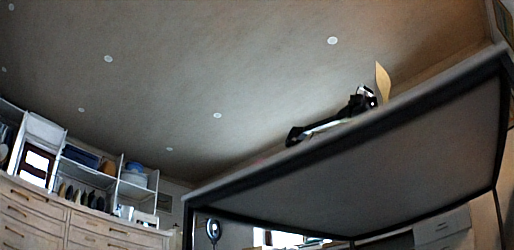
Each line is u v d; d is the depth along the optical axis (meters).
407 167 0.870
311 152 0.722
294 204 1.119
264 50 2.441
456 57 2.375
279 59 2.537
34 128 2.927
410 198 1.200
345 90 2.917
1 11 1.528
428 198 1.251
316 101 3.071
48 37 2.007
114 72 2.545
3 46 1.903
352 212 1.295
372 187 1.008
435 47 2.321
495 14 1.538
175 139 3.666
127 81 2.675
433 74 2.580
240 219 1.206
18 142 2.602
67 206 1.338
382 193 1.083
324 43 2.372
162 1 1.936
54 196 1.279
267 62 2.567
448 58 2.419
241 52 2.453
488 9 1.697
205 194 0.982
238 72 2.667
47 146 3.225
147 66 2.523
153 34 2.207
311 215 1.282
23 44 1.982
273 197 1.035
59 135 3.098
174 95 2.911
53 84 2.572
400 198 1.178
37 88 2.584
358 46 2.389
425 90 0.535
